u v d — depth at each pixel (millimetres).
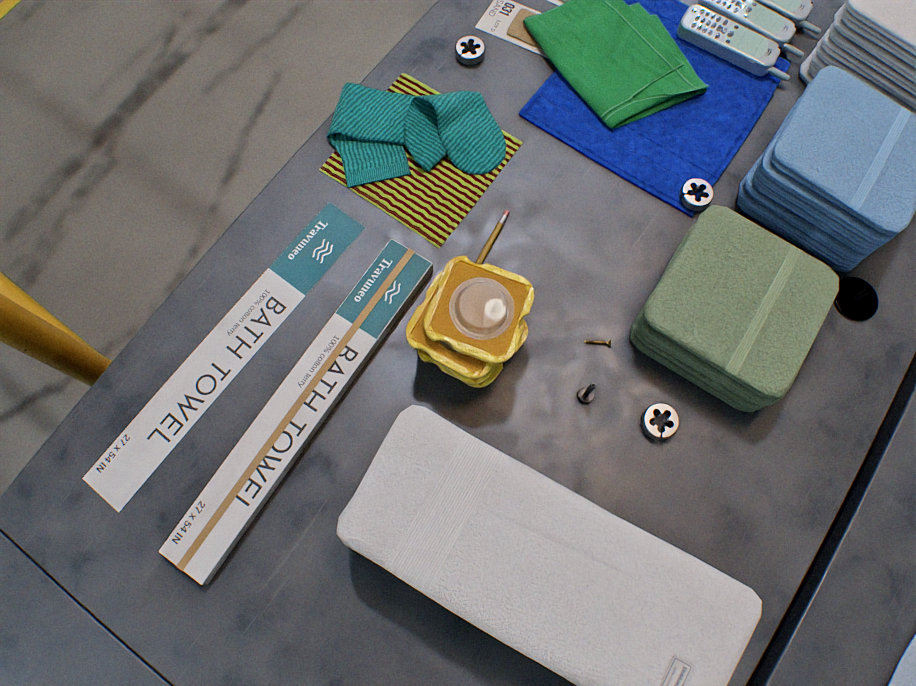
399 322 750
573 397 726
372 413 719
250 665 643
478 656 648
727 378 671
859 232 697
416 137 807
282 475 690
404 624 656
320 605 661
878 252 781
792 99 846
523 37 865
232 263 771
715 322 669
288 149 1683
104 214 1628
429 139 806
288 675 641
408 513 573
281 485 696
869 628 655
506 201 797
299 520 686
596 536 568
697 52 862
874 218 674
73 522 682
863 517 688
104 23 1812
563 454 707
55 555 672
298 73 1755
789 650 649
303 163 811
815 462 706
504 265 772
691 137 822
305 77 1751
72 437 709
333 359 718
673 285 680
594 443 711
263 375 731
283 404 703
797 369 658
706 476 701
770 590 666
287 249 776
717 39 840
